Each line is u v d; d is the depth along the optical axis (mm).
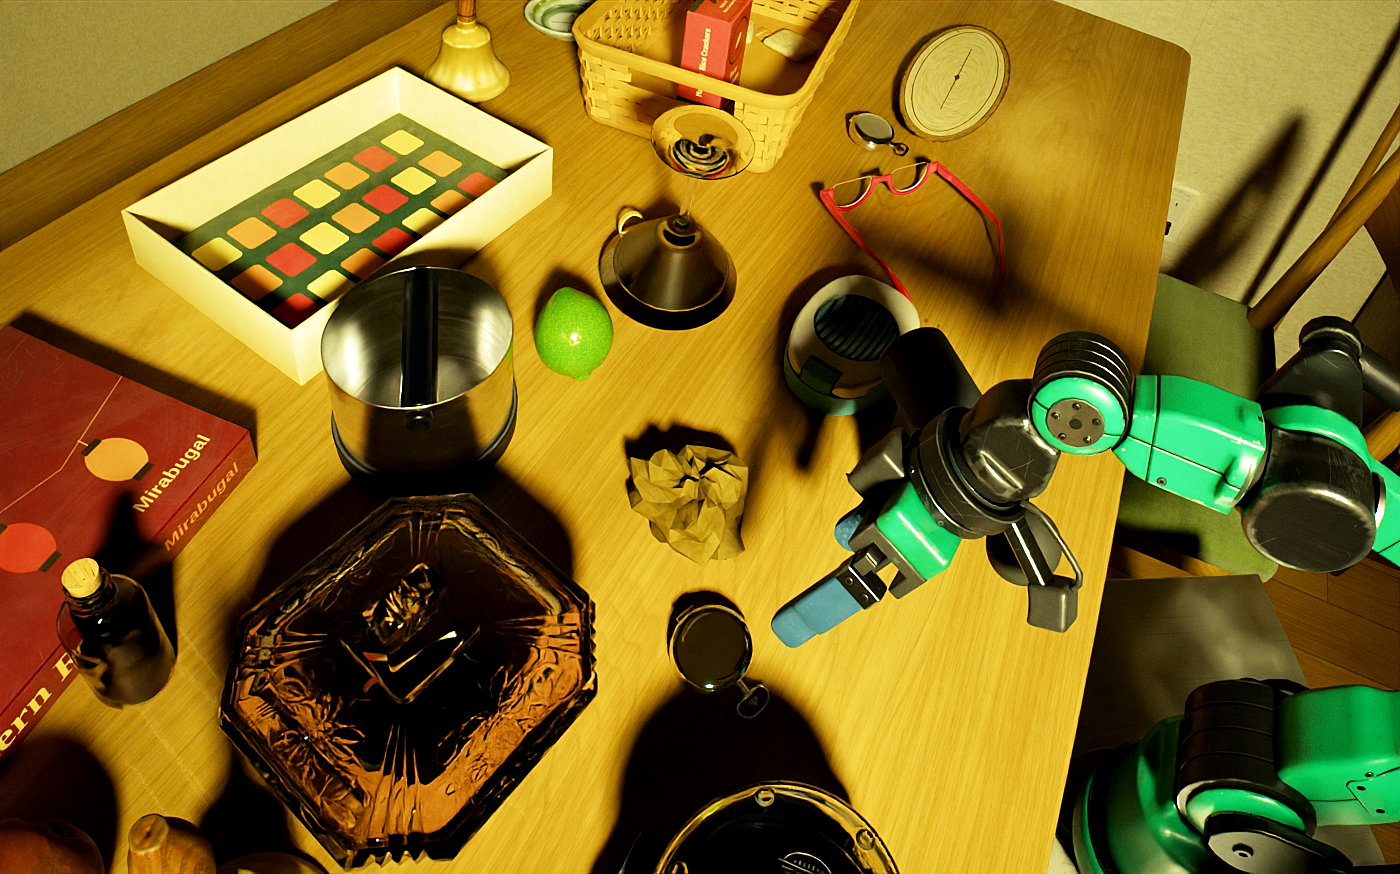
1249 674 724
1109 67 1194
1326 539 356
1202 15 1485
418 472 542
